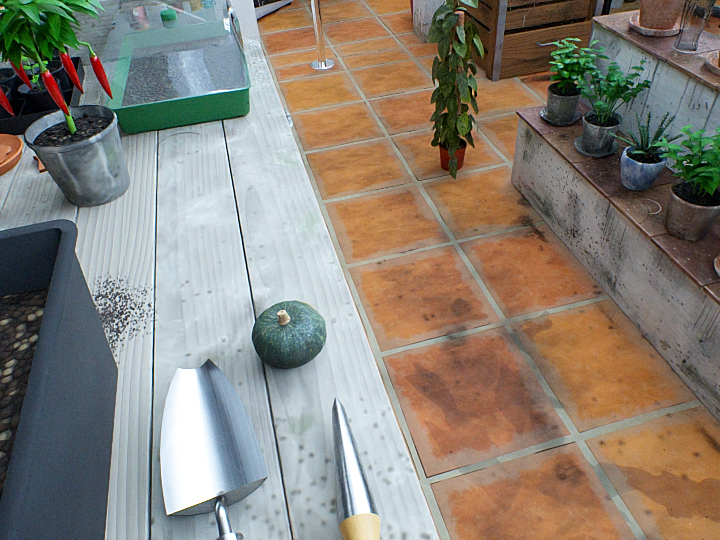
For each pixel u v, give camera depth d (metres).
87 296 0.488
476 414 1.499
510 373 1.591
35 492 0.320
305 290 0.632
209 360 0.532
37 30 0.650
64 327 0.415
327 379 0.538
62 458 0.370
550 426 1.458
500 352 1.649
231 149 0.881
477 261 1.951
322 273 0.651
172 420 0.486
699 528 1.247
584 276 1.862
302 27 3.846
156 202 0.794
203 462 0.473
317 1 3.044
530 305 1.780
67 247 0.441
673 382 1.533
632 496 1.309
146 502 0.458
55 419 0.369
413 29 3.604
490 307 1.786
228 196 0.783
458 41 2.024
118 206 0.783
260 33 3.811
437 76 2.261
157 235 0.727
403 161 2.473
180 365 0.562
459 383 1.577
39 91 0.938
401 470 0.464
